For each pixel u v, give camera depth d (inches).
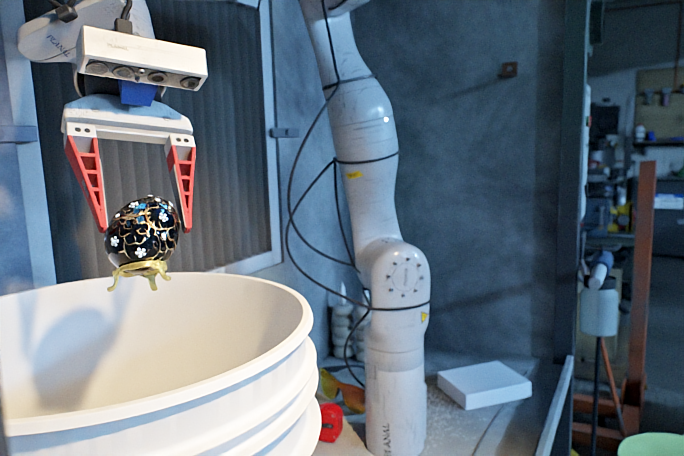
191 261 33.78
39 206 24.72
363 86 29.45
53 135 25.97
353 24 49.91
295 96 42.16
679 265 208.26
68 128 16.00
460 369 42.17
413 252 30.77
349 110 29.24
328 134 46.93
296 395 13.98
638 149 236.49
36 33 16.11
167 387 22.19
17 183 23.58
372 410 32.72
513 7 43.53
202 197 34.89
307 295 45.25
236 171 37.06
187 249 33.69
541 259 45.57
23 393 19.59
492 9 44.31
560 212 43.35
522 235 46.00
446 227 49.09
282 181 41.20
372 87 29.67
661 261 215.49
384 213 32.62
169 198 32.35
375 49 49.64
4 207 23.14
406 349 31.45
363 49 50.20
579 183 42.36
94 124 16.78
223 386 11.81
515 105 44.63
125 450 10.98
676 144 229.57
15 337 19.28
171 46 16.27
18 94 23.63
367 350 32.46
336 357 48.30
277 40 39.72
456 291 49.59
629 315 153.58
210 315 21.54
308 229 44.85
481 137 46.35
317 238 46.20
